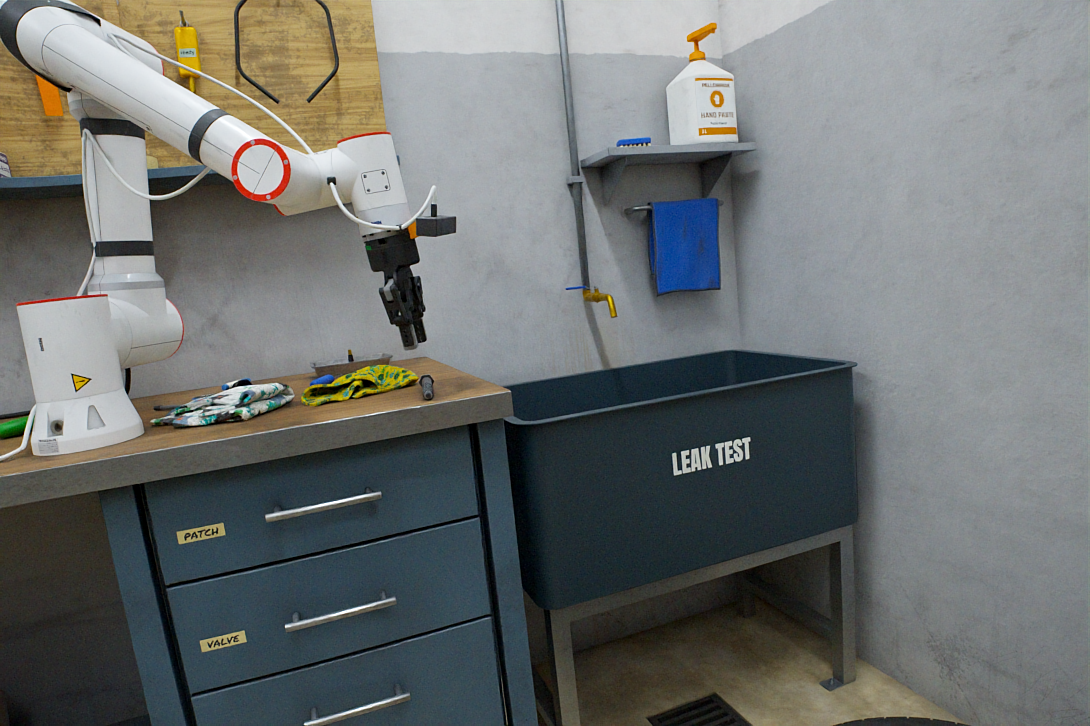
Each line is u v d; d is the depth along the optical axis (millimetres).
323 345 1616
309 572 1010
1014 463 1294
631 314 1909
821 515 1557
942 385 1426
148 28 1371
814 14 1586
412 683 1087
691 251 1869
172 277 1484
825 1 1547
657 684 1765
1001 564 1349
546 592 1331
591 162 1744
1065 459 1198
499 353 1778
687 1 1873
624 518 1368
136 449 895
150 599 929
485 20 1677
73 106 998
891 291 1514
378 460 1031
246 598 981
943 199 1355
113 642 1510
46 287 1395
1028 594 1300
